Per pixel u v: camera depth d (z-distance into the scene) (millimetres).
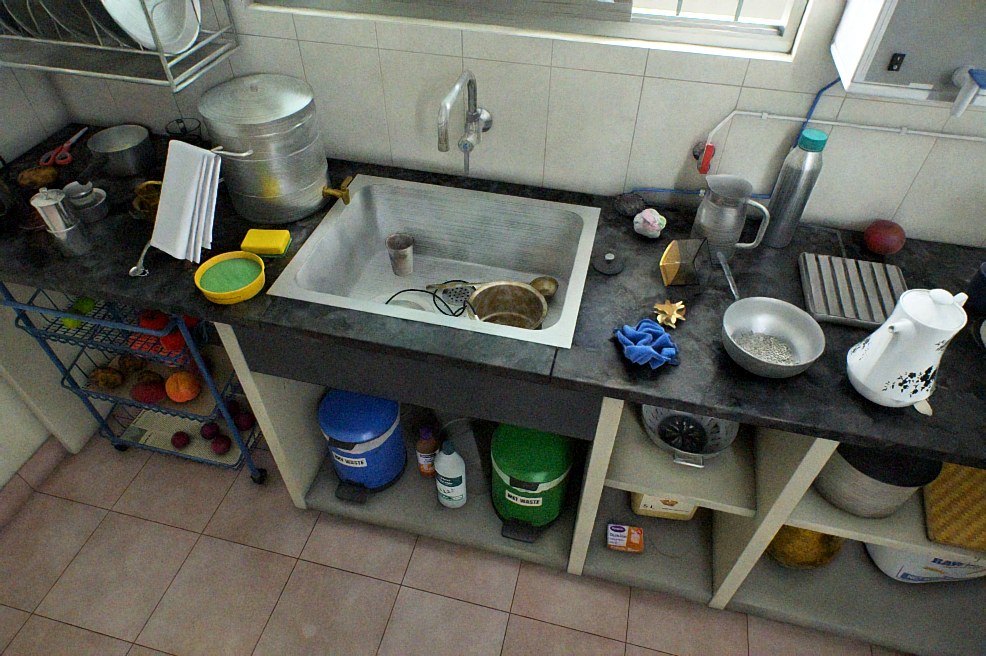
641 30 1281
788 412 1050
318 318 1205
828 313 1219
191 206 1278
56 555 1726
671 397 1071
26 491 1837
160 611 1620
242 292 1219
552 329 1186
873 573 1644
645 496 1672
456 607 1633
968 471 1428
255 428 1816
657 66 1280
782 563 1623
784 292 1269
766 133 1321
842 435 1028
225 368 1784
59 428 1877
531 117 1425
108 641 1567
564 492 1669
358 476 1737
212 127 1279
